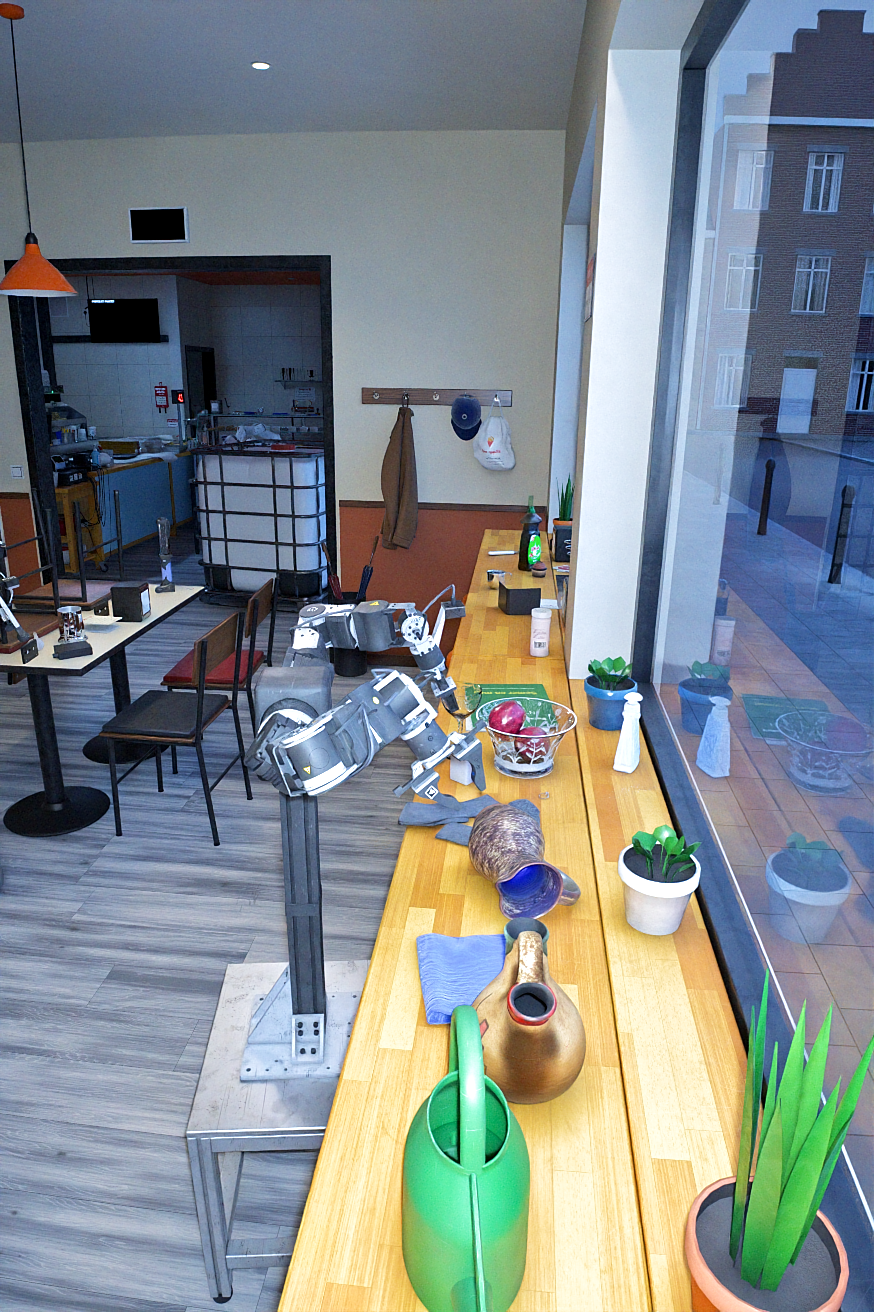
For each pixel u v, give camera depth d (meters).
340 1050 1.578
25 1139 1.893
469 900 1.294
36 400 4.889
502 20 2.840
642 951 1.183
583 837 1.479
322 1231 0.775
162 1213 1.732
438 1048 1.002
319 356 11.778
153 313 10.518
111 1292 1.566
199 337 11.331
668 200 1.879
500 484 4.734
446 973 1.120
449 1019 1.041
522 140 4.162
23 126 4.085
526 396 4.567
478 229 4.318
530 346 4.481
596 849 1.442
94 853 3.075
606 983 1.117
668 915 1.199
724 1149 0.868
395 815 3.397
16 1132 1.910
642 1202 0.810
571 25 2.866
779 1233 0.612
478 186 4.251
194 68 3.324
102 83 3.486
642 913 1.208
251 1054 1.562
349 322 4.528
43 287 2.907
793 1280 0.645
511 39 3.005
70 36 2.973
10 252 4.568
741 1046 1.009
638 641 2.166
